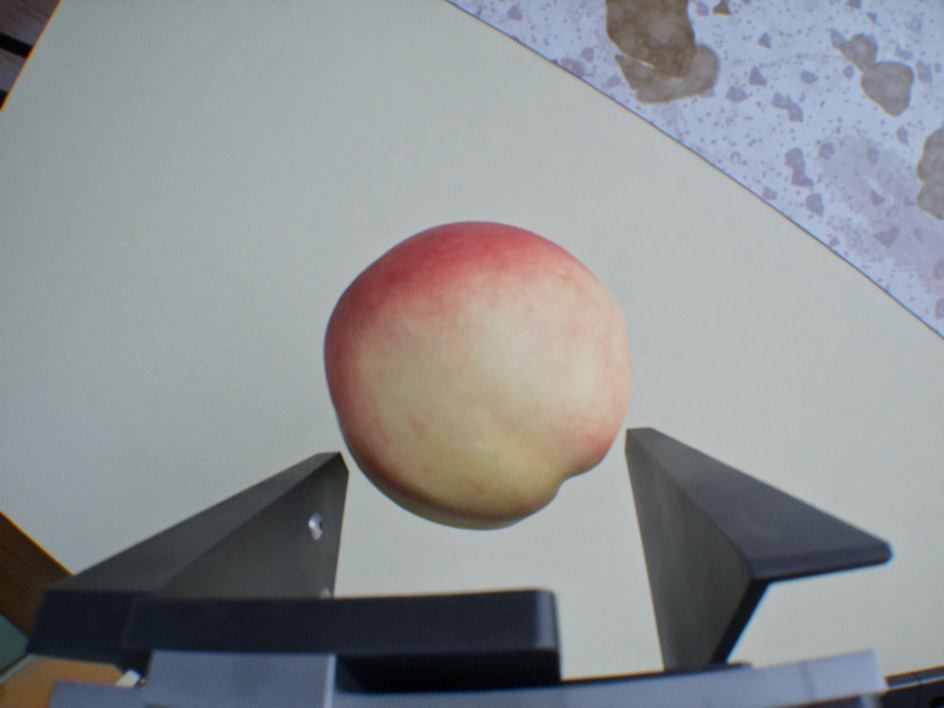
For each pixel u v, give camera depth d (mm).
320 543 152
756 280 269
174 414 301
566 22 267
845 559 74
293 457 296
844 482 273
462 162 277
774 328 270
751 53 260
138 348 300
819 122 260
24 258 303
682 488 110
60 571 1154
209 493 302
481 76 273
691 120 265
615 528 285
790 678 65
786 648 282
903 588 274
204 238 292
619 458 282
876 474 271
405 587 297
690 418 277
